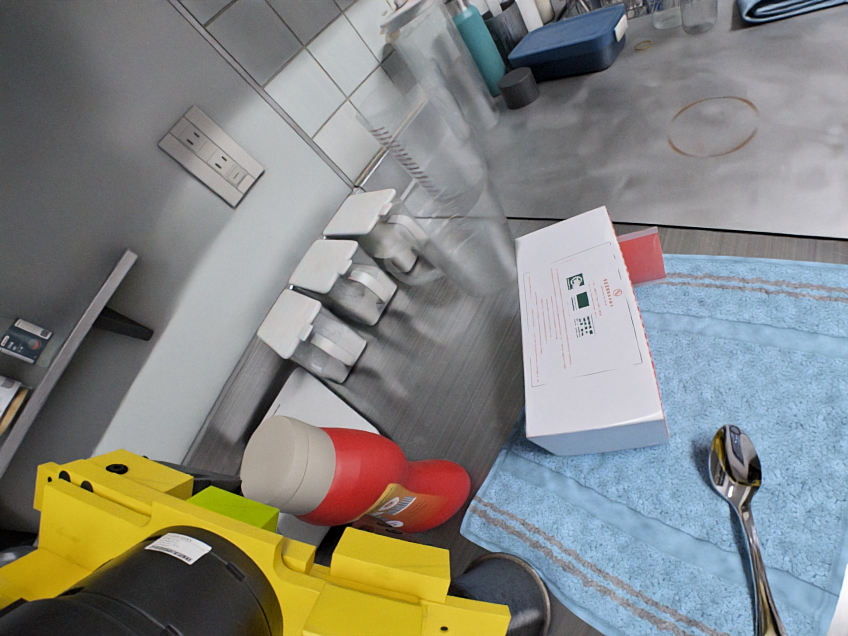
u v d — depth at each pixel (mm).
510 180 471
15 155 263
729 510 181
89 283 334
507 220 433
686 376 234
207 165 392
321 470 176
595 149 408
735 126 307
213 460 461
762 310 221
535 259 274
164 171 364
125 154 331
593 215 258
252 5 375
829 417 171
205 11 342
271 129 441
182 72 347
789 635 138
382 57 527
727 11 396
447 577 110
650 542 197
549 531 229
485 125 591
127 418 387
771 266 229
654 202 324
